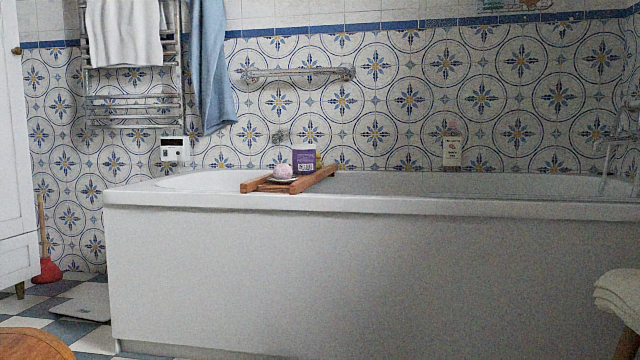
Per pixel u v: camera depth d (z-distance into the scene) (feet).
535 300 3.866
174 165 7.008
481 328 3.997
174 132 6.933
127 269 4.712
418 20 5.944
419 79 6.053
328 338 4.326
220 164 6.839
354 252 4.157
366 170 6.270
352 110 6.301
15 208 6.152
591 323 3.792
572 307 3.808
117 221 4.661
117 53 6.575
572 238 3.736
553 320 3.856
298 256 4.281
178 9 6.359
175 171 7.018
